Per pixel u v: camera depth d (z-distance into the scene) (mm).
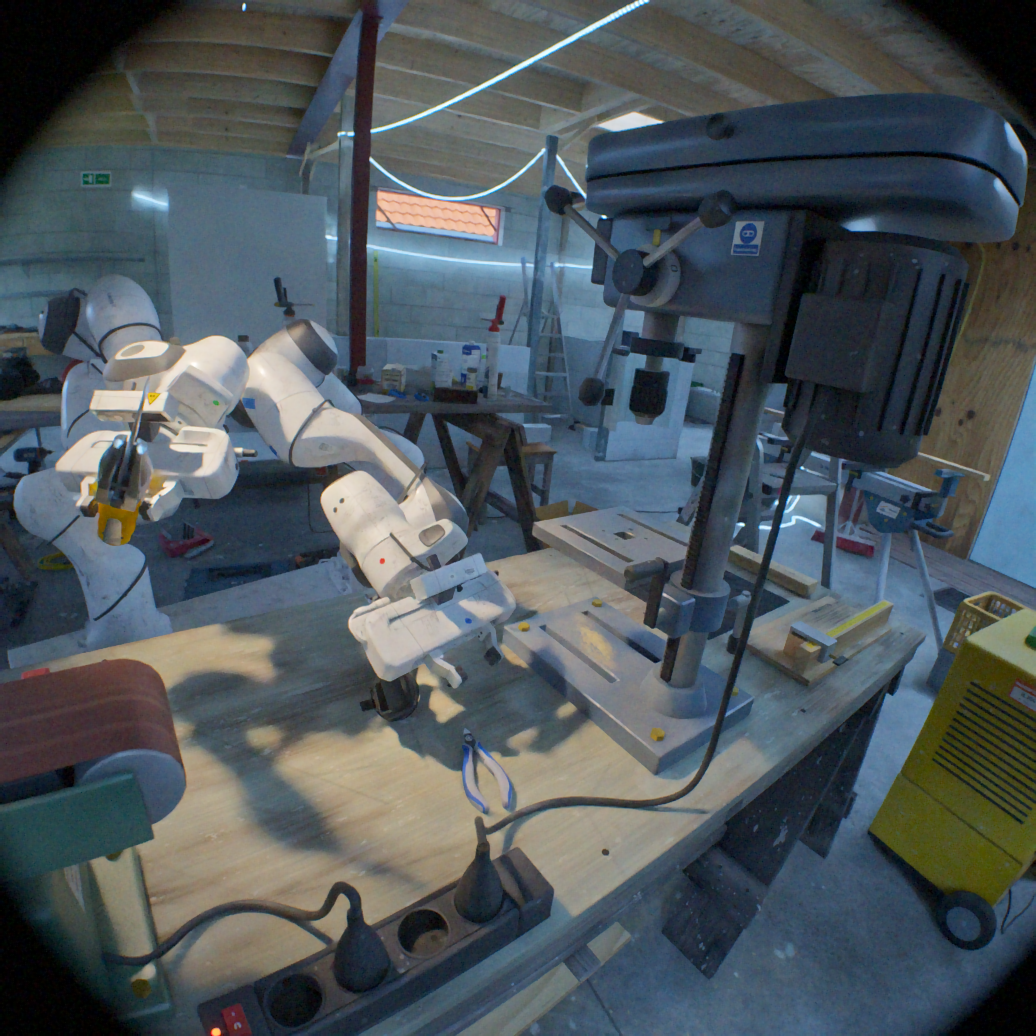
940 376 444
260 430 803
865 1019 1066
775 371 495
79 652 973
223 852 489
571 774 636
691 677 699
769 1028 1062
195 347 707
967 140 325
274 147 5240
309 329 887
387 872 497
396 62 3016
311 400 805
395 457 820
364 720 681
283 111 4229
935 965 1179
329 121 4420
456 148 4980
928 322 410
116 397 553
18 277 4594
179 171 4952
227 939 414
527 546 2871
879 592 2270
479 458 2499
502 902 444
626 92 3151
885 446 449
